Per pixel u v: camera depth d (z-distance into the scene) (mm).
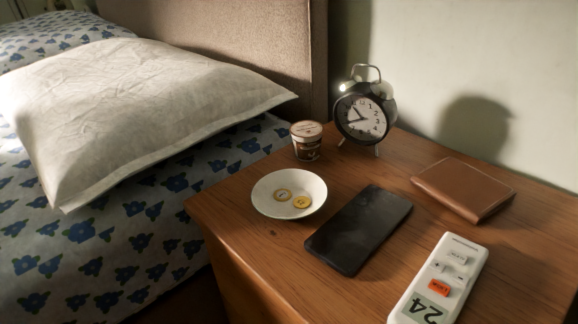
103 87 633
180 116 584
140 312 654
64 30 1080
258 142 686
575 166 477
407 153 584
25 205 557
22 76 738
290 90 742
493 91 520
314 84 698
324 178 542
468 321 339
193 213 497
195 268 670
